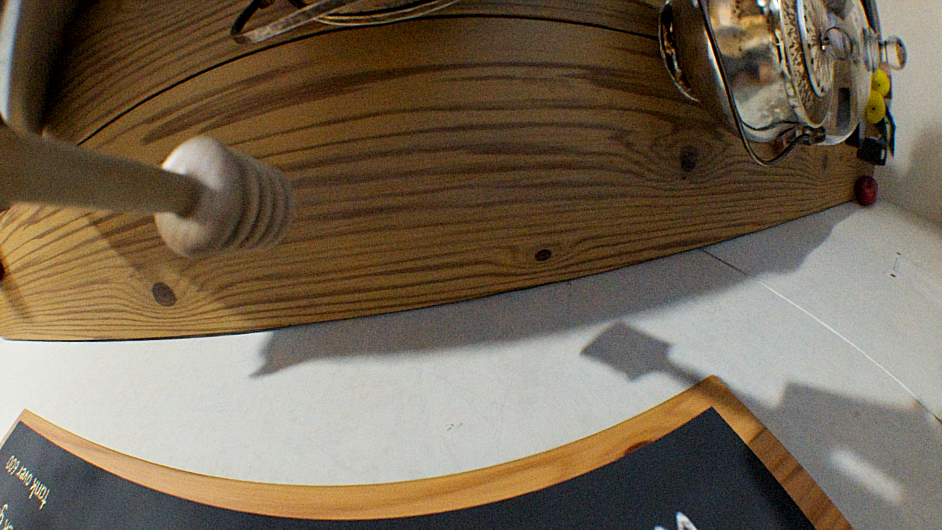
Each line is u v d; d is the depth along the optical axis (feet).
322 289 0.489
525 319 0.502
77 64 0.173
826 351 0.251
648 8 0.386
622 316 0.472
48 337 0.321
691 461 0.195
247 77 0.328
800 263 0.501
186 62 0.282
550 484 0.216
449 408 0.345
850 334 0.247
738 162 0.568
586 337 0.439
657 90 0.458
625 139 0.487
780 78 0.219
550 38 0.395
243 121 0.353
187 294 0.431
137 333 0.427
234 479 0.220
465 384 0.381
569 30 0.393
